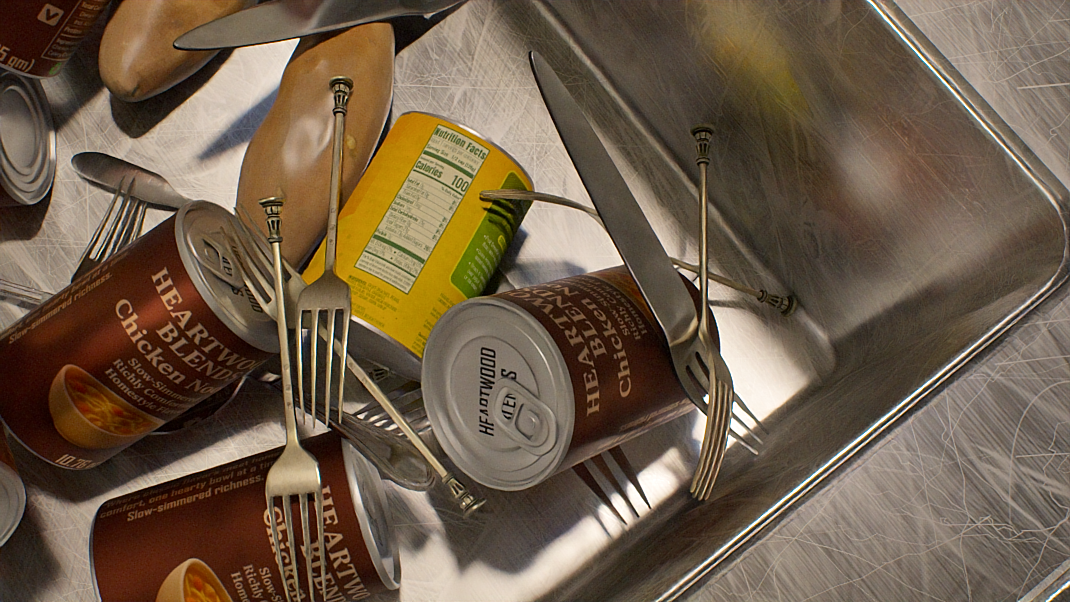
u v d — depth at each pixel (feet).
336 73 1.632
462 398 1.363
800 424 1.406
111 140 1.798
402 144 1.540
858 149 1.260
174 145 1.796
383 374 1.665
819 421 1.279
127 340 1.415
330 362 1.380
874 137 1.213
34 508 1.662
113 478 1.671
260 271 1.468
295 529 1.411
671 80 1.597
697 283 1.736
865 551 0.950
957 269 1.238
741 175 1.597
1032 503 0.958
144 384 1.443
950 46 1.059
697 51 1.461
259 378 1.601
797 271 1.645
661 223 1.759
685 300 1.424
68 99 1.816
